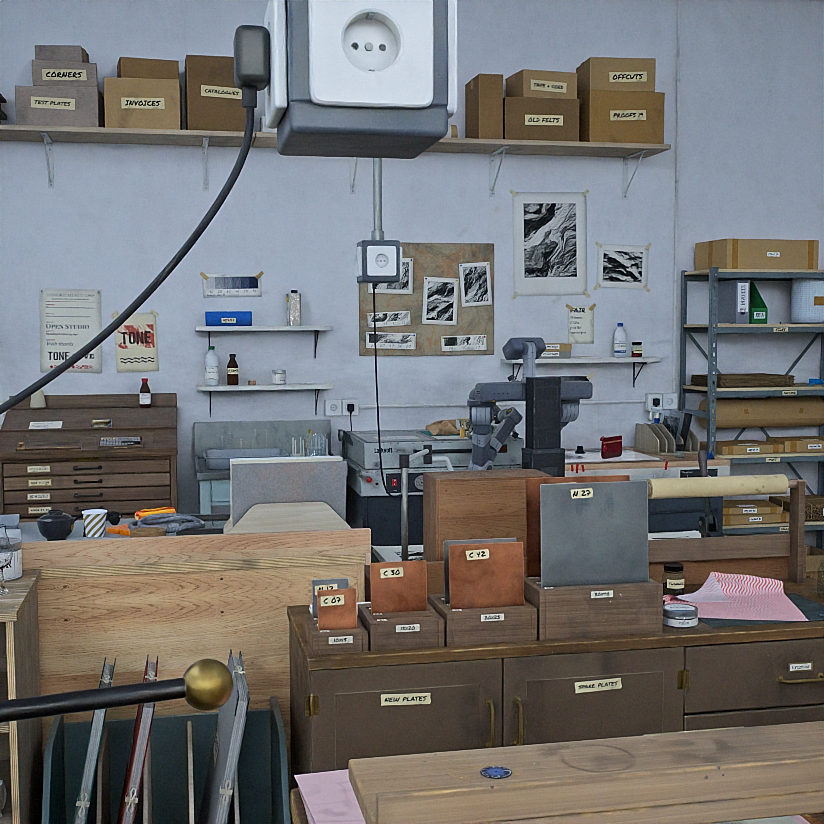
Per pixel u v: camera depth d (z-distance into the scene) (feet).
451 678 9.406
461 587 9.618
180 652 10.846
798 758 3.180
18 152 18.395
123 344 18.946
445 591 9.799
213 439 19.198
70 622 10.619
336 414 19.630
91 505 17.147
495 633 9.529
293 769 10.741
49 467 16.976
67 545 10.545
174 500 17.376
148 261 18.934
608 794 3.065
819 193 21.280
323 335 19.615
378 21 2.540
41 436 17.415
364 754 9.295
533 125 19.062
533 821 3.028
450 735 9.432
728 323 20.203
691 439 19.772
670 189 20.682
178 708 10.883
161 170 18.864
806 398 20.979
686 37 20.522
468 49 19.742
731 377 19.862
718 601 10.875
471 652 9.382
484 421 16.583
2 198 18.400
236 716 9.386
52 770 9.559
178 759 10.707
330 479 11.106
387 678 9.295
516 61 19.929
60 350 18.746
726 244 19.611
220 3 18.850
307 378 19.616
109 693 3.721
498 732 9.525
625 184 20.486
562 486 9.759
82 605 10.629
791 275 19.868
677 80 20.488
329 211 19.473
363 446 17.607
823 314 20.286
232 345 19.317
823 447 20.390
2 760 10.381
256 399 19.468
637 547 9.914
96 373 18.904
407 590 9.738
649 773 3.086
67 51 17.641
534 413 16.127
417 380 20.009
